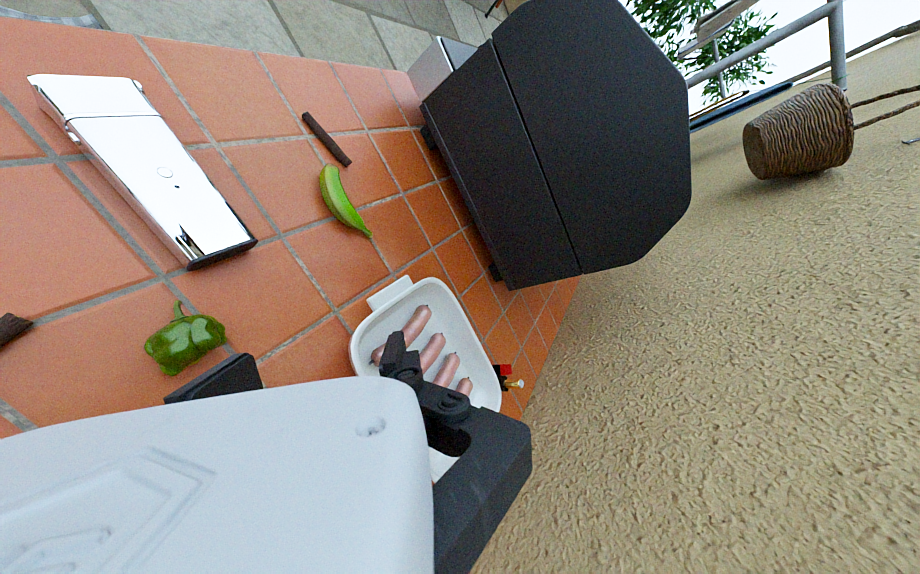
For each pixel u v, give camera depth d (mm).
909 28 2062
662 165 344
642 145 344
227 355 247
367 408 59
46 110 191
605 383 557
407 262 424
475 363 465
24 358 174
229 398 67
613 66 320
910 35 2130
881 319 421
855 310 452
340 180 340
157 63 248
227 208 241
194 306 237
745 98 1566
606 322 732
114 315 204
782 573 263
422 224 464
